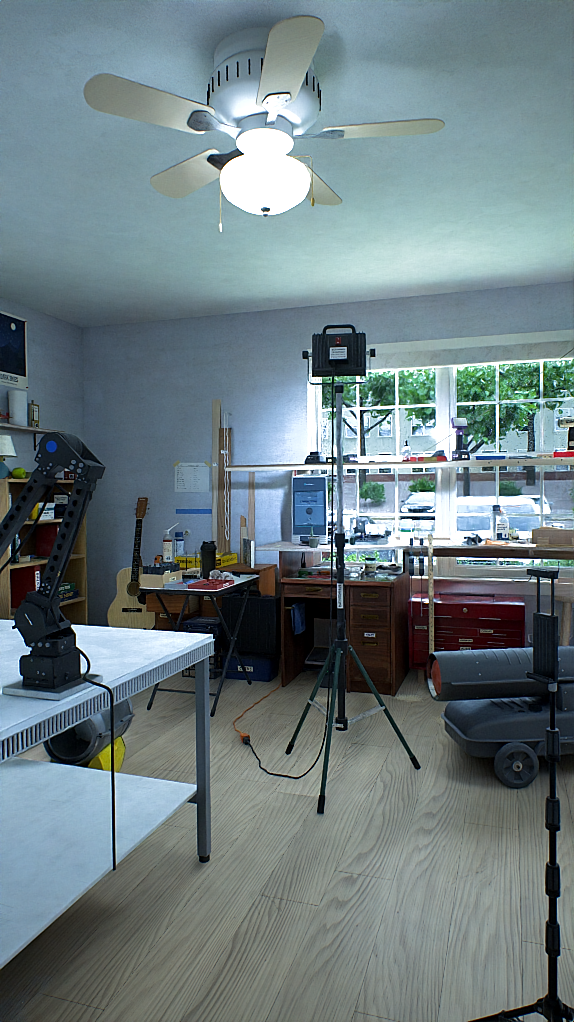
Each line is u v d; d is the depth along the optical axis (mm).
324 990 1577
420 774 2768
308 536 4156
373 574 4129
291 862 2121
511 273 4006
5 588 4028
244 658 4137
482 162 2641
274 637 4154
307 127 2047
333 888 1981
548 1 1771
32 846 1794
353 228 3296
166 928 1806
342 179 2775
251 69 1850
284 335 4735
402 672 4082
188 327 4958
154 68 2037
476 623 3974
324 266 3852
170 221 3191
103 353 5179
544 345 4213
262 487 4812
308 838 2267
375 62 2018
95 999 1555
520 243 3518
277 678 4203
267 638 4166
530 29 1879
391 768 2830
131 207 3030
